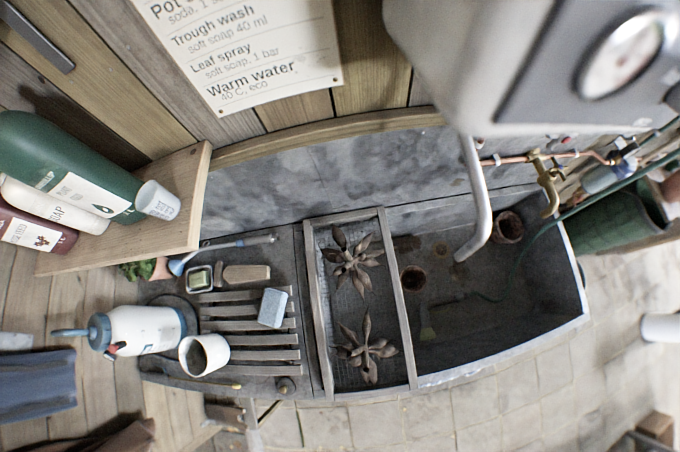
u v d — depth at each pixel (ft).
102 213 0.692
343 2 0.526
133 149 0.882
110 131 0.717
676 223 1.844
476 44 0.220
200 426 2.257
